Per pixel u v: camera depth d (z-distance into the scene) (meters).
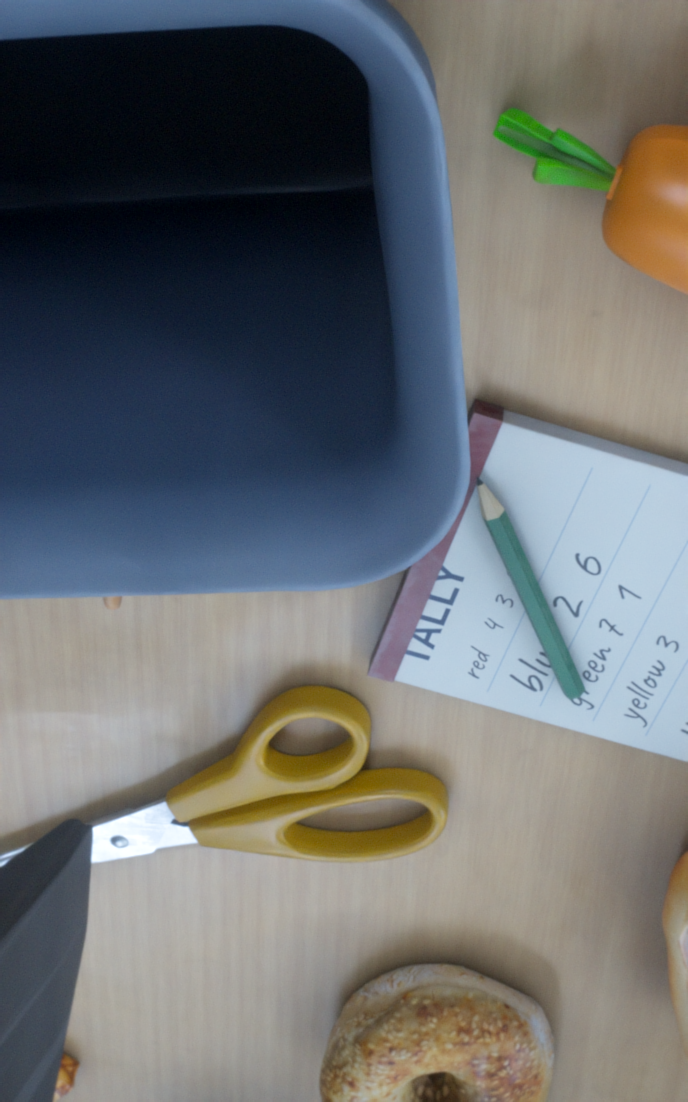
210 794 0.597
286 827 0.604
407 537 0.365
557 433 0.505
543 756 0.589
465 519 0.524
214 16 0.308
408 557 0.366
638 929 0.636
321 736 0.593
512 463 0.510
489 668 0.558
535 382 0.501
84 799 0.623
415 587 0.541
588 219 0.469
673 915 0.582
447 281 0.326
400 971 0.655
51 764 0.613
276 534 0.374
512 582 0.532
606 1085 0.692
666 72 0.442
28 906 0.151
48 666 0.585
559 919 0.637
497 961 0.654
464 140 0.459
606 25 0.437
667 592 0.533
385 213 0.338
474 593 0.540
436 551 0.532
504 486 0.515
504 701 0.566
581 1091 0.696
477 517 0.523
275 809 0.601
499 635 0.550
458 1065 0.643
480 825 0.611
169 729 0.598
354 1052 0.649
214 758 0.604
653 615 0.539
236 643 0.571
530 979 0.658
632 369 0.495
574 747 0.585
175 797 0.601
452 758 0.593
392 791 0.588
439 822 0.594
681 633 0.542
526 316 0.488
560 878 0.624
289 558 0.373
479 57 0.445
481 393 0.505
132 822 0.614
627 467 0.507
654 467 0.506
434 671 0.561
